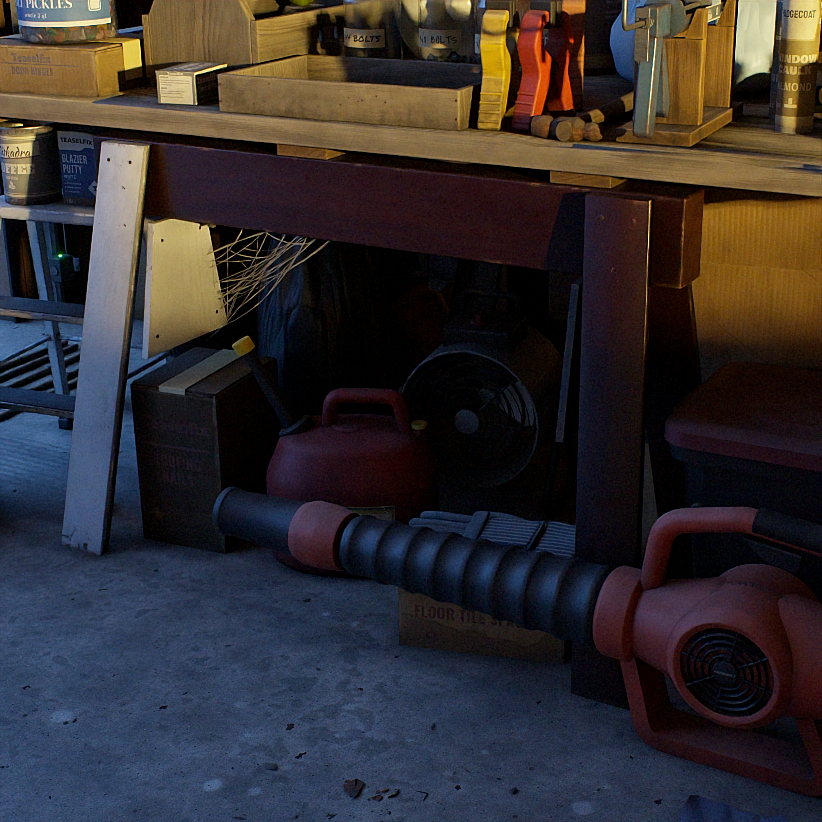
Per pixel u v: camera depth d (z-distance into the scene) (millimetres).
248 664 2111
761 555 1755
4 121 2645
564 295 3243
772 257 2134
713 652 1759
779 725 1942
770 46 2188
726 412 1967
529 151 1955
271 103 2153
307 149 2150
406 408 2331
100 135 2358
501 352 2482
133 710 2003
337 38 2492
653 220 1903
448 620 2119
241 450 2442
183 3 2359
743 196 2103
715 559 1955
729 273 2167
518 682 2053
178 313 2403
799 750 1848
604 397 1941
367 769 1866
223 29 2334
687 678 1792
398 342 2811
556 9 1980
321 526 2075
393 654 2130
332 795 1816
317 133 2116
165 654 2141
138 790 1832
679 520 1792
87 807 1802
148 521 2488
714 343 2210
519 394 2454
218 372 2442
